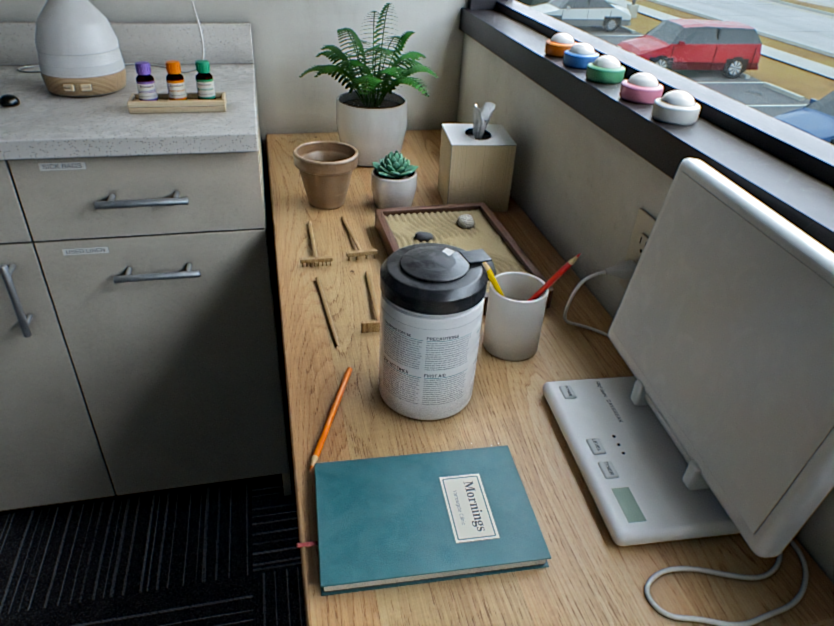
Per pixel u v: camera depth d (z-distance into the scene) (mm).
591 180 926
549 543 576
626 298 738
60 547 1385
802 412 484
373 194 1140
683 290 636
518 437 687
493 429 695
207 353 1230
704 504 596
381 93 1246
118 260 1085
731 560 570
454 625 508
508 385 759
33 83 1168
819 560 573
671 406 641
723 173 637
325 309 867
